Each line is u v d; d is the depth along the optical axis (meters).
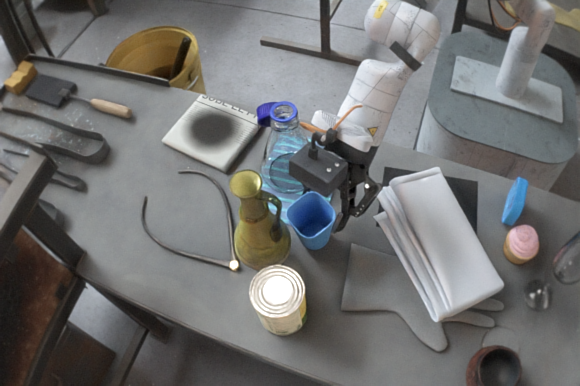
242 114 0.910
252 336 0.691
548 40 1.556
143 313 1.053
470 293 0.655
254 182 0.589
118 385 1.020
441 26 1.833
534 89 1.215
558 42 1.552
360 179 0.672
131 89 0.989
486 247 0.746
